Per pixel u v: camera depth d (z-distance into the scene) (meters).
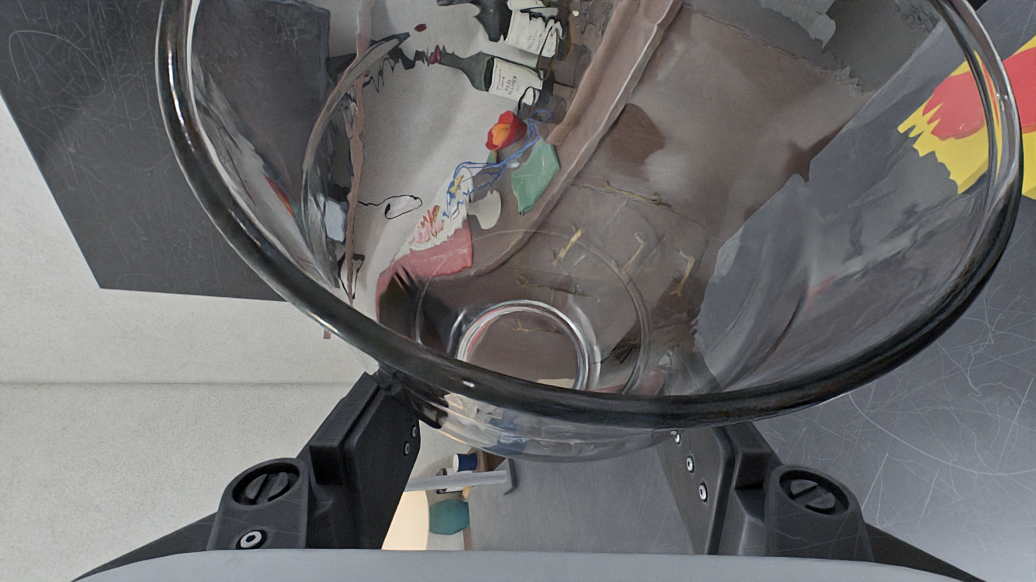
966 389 0.292
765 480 0.079
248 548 0.059
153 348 1.811
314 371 2.189
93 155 1.005
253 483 0.071
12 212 1.227
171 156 1.039
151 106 0.945
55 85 0.882
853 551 0.059
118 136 0.981
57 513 1.645
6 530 1.572
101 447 1.804
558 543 0.742
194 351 1.878
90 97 0.910
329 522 0.074
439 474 2.050
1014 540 0.268
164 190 1.105
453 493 2.227
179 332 1.762
